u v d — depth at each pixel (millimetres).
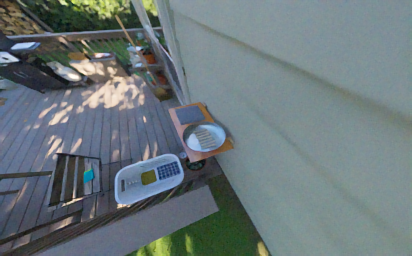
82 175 784
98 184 883
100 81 2504
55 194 578
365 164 117
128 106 2038
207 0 220
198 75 483
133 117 1873
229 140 466
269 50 151
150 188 822
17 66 1720
